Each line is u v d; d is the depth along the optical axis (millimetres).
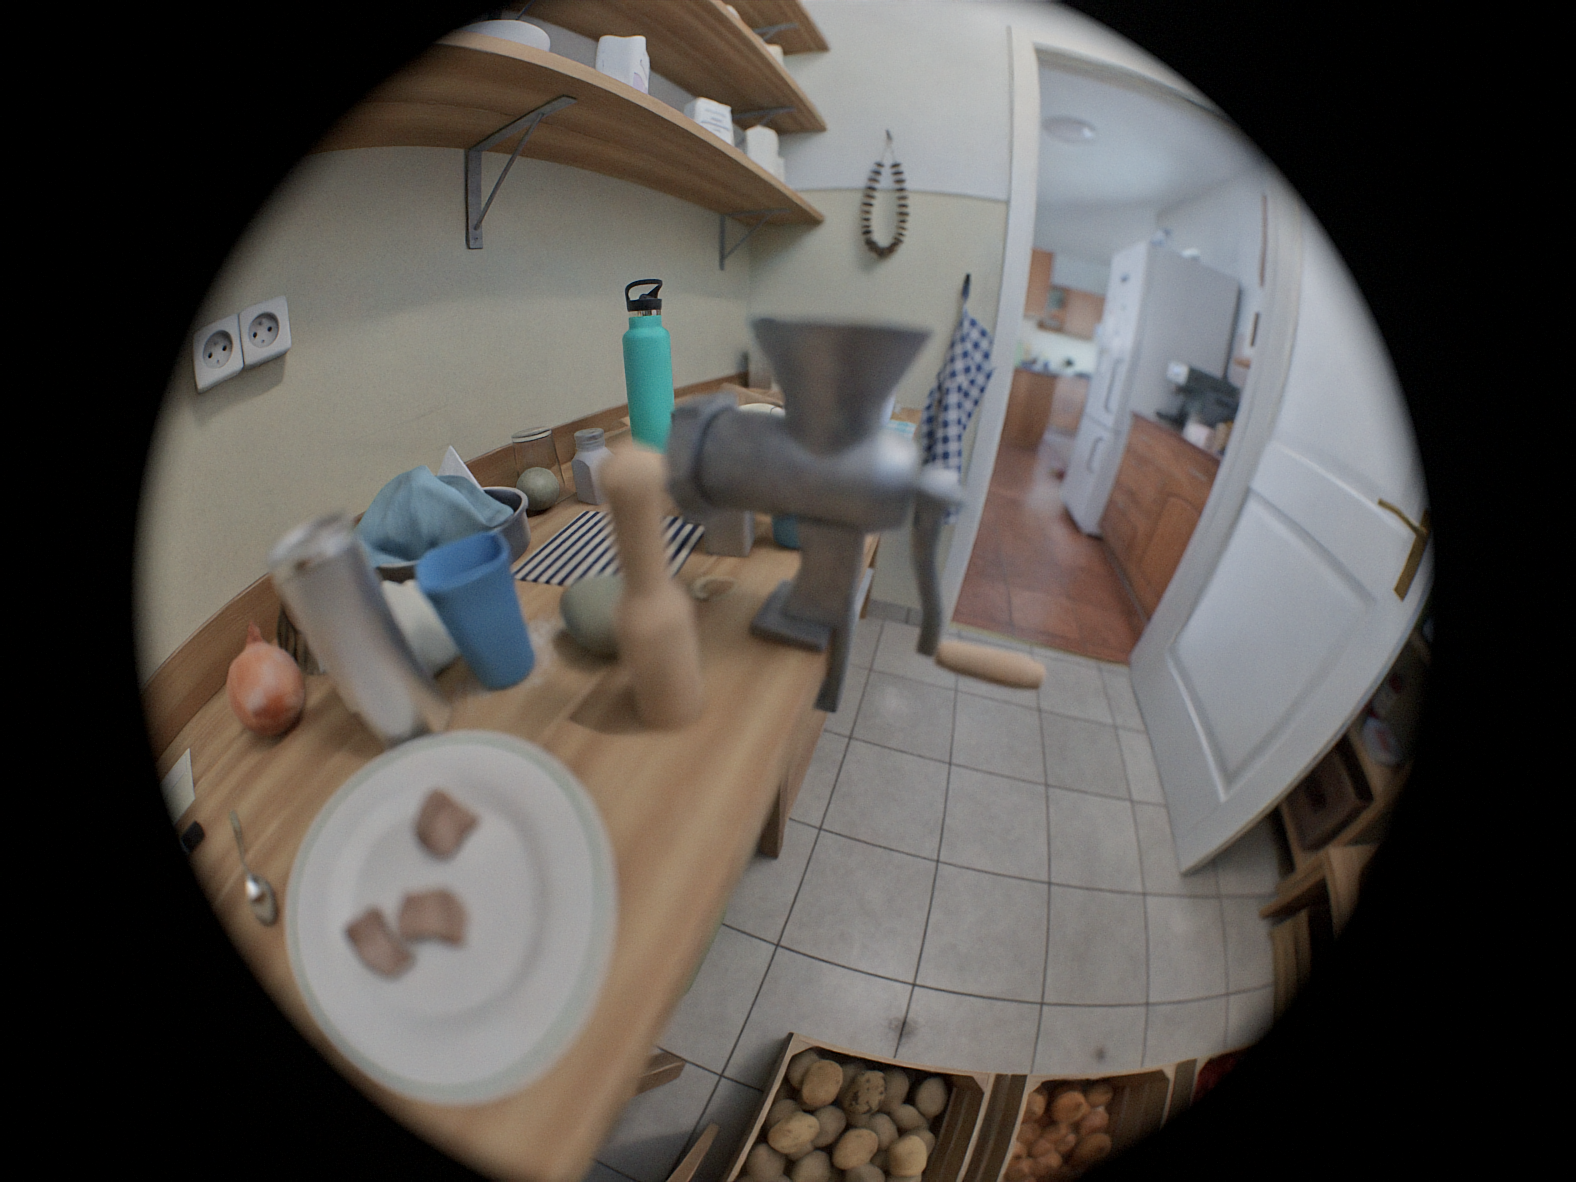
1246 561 798
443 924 125
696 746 252
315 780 184
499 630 250
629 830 203
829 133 811
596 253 611
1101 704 1275
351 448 352
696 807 218
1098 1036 475
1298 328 487
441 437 473
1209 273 1269
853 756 1144
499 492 478
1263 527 730
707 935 182
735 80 545
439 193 309
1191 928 609
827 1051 543
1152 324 1601
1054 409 5288
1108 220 2596
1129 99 798
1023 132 636
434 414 451
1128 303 1692
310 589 140
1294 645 573
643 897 174
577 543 452
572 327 631
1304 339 474
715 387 1127
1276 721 584
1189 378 1459
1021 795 1019
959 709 1282
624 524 183
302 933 92
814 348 196
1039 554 2162
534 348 574
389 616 192
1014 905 775
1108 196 2092
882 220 929
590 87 249
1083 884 787
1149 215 2083
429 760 202
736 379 1229
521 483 492
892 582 1563
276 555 137
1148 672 1238
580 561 420
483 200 374
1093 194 2174
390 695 192
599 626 278
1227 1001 401
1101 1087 347
